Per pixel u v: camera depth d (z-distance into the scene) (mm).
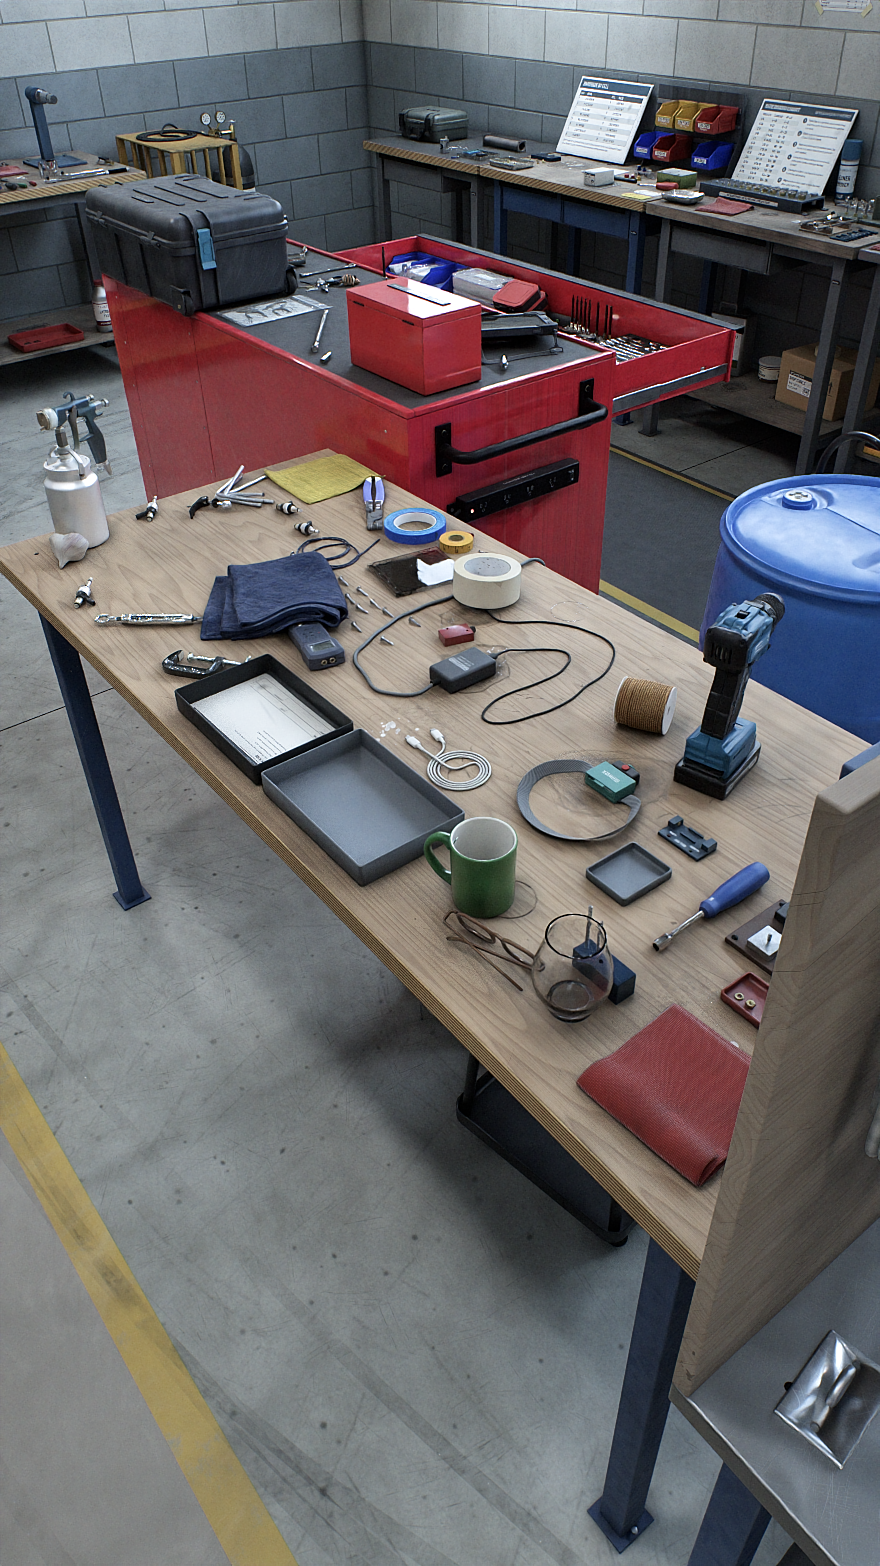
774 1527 1601
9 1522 1628
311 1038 2304
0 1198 2036
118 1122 2156
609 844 1410
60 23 5160
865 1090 757
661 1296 1162
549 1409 1732
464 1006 1211
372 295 2359
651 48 4655
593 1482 1651
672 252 4339
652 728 1567
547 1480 1655
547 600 1897
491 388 2341
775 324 4711
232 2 5564
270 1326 1842
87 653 1826
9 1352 1819
